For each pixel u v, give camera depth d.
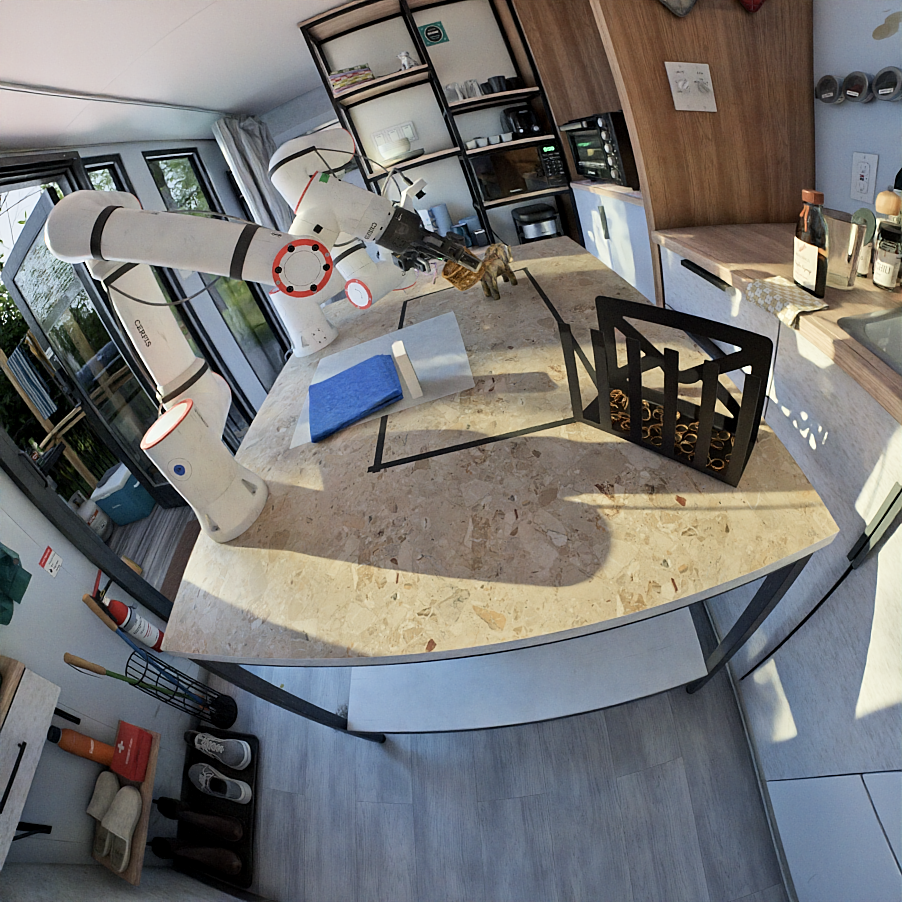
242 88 1.303
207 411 0.590
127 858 0.418
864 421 0.286
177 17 0.503
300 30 0.941
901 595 0.229
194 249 0.381
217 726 1.087
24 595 0.616
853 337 0.291
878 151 0.314
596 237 1.537
